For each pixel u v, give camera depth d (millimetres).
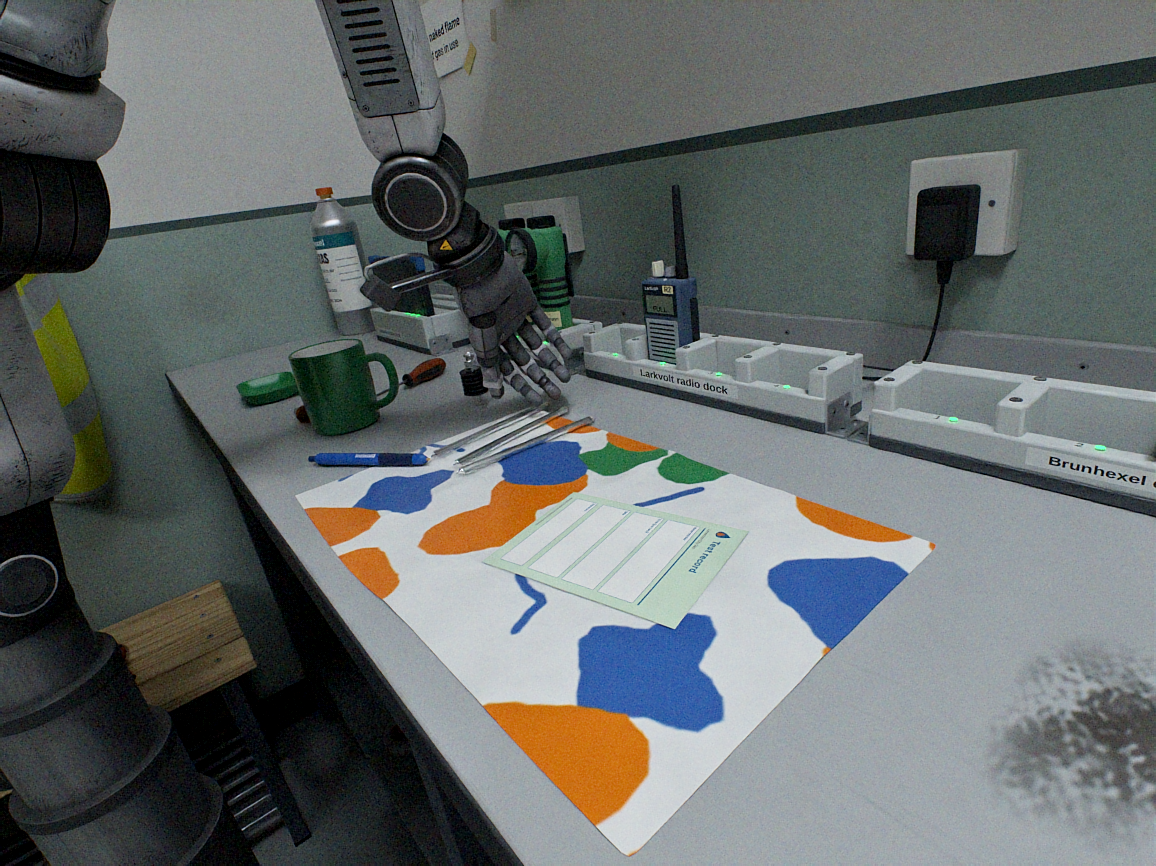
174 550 1248
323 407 675
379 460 584
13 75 327
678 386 655
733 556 384
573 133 943
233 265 1209
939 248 536
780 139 687
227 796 1182
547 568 395
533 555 411
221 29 1114
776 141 691
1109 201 487
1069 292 528
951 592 330
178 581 1264
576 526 439
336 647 1426
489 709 294
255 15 1143
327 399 671
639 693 292
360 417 695
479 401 726
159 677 1022
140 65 1053
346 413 684
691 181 801
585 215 986
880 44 576
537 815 242
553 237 785
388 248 1398
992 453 428
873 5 569
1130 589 313
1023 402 410
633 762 257
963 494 418
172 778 631
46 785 551
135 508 1189
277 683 1445
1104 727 244
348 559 440
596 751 265
